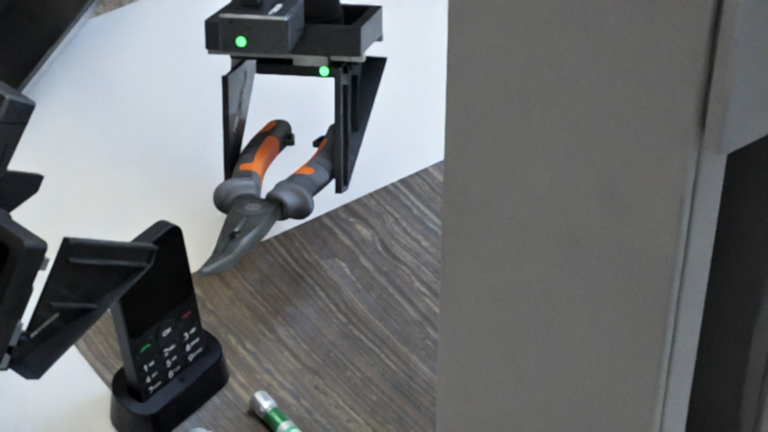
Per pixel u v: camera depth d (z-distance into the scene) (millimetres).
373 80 1279
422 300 1296
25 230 1010
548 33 351
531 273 391
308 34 1216
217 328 1277
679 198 336
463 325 426
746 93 319
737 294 403
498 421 429
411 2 1544
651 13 322
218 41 1229
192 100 1454
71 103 1451
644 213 347
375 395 1234
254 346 1265
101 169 1397
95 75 1476
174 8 1538
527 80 363
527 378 410
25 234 1003
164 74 1477
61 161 1403
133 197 1375
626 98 338
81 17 1476
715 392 424
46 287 1026
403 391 1237
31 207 1367
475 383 432
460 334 428
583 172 359
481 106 382
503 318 408
